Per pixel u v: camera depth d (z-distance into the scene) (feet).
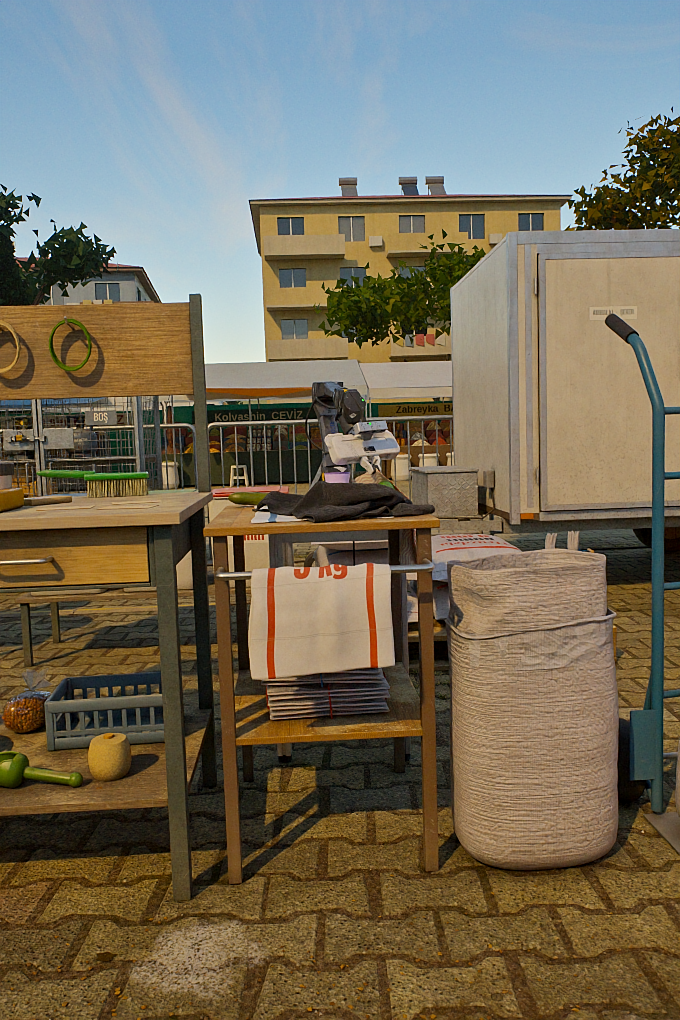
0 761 5.530
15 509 5.542
